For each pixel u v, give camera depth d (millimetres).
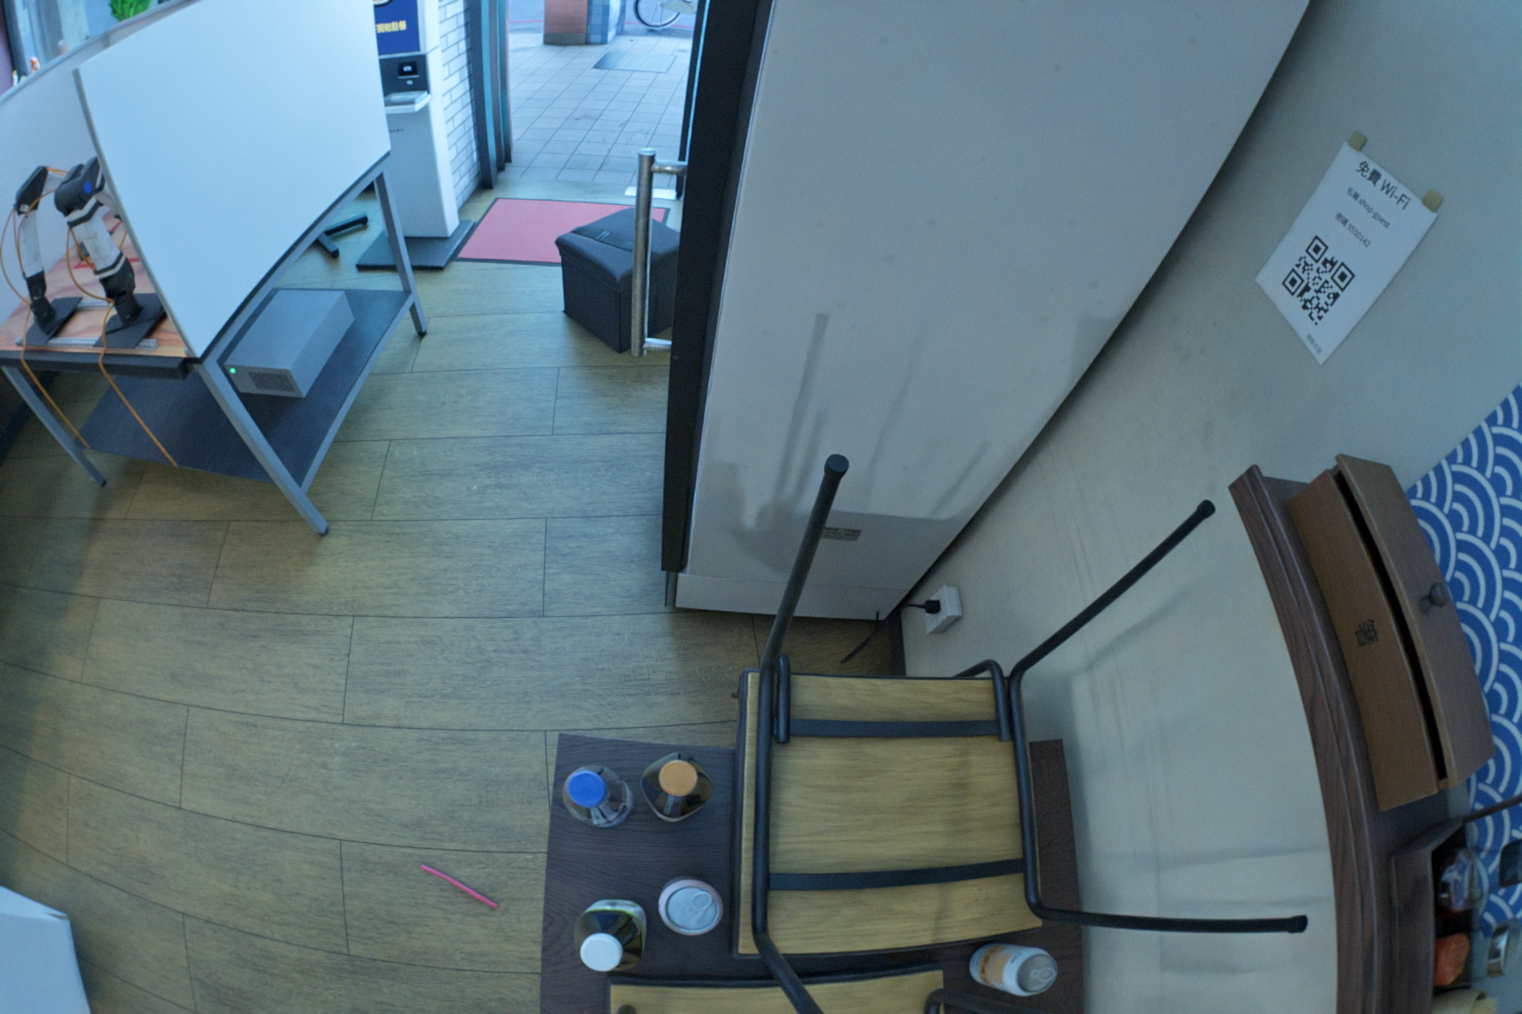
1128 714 692
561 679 1429
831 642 1624
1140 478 753
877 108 548
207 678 1151
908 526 1229
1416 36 252
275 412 1467
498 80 2440
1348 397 425
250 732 1113
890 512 1184
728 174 627
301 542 1476
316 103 1031
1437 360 320
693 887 518
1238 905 407
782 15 466
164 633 1172
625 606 1586
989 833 656
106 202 697
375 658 1342
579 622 1533
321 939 851
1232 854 447
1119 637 747
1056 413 986
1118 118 528
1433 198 296
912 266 716
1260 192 526
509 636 1468
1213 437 620
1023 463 1083
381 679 1313
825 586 1465
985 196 629
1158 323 731
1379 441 387
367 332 1720
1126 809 640
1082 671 815
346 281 2177
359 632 1371
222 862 870
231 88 727
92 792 789
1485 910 140
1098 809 695
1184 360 678
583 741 697
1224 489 595
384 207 1582
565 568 1619
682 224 670
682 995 486
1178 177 576
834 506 1165
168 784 928
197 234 787
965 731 730
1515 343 235
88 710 925
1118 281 714
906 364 856
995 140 569
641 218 697
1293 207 479
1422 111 281
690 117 2556
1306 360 480
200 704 1101
